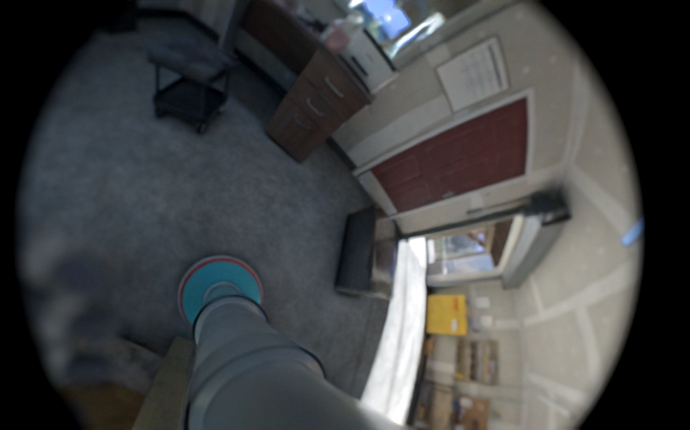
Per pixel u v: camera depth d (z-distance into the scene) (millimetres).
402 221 2191
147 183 398
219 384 59
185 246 507
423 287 3397
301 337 815
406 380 1851
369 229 1150
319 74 536
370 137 1323
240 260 623
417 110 940
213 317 168
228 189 704
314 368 112
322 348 896
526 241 1149
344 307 1147
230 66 408
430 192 1591
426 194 1642
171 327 379
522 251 1282
